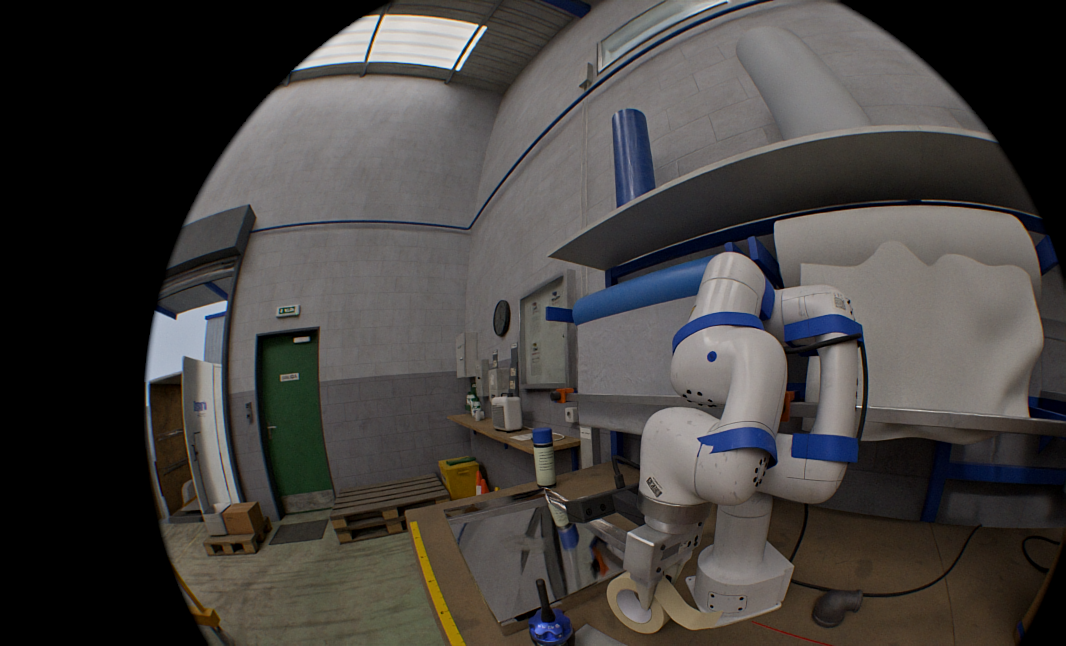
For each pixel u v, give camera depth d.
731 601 0.327
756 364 0.221
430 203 2.475
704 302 0.287
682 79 0.710
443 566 0.460
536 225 1.703
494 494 0.868
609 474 1.072
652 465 0.261
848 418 0.241
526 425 1.984
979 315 0.166
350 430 2.208
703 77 0.638
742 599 0.322
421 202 2.390
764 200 0.557
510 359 2.097
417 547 0.509
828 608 0.262
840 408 0.241
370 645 0.749
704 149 0.775
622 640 0.315
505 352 2.163
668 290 0.692
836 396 0.243
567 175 1.409
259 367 1.366
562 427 1.635
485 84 2.229
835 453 0.239
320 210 1.486
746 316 0.264
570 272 1.400
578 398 0.934
